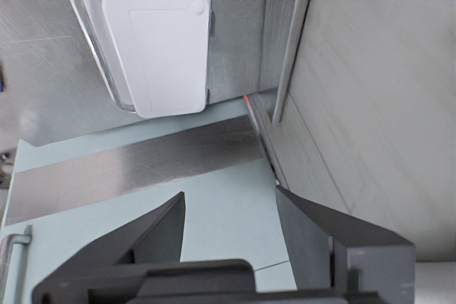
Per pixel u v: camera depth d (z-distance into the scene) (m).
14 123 0.397
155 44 0.267
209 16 0.268
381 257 0.066
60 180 0.613
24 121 0.399
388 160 0.193
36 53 0.306
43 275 0.508
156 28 0.252
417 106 0.154
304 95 0.317
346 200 0.278
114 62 0.321
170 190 0.580
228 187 0.573
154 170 0.608
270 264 0.488
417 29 0.141
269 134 0.558
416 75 0.149
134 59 0.276
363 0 0.176
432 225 0.167
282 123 0.441
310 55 0.274
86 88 0.373
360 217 0.257
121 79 0.347
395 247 0.065
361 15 0.182
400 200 0.191
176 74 0.310
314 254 0.087
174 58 0.289
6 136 1.536
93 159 0.636
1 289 0.452
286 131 0.430
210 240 0.519
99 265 0.065
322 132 0.294
